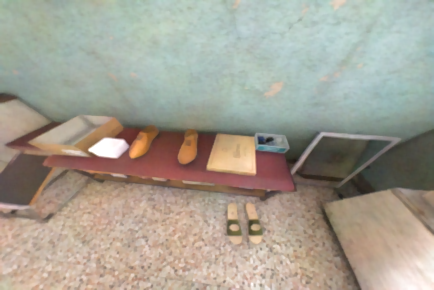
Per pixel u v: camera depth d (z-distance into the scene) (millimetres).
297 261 671
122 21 443
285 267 652
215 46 476
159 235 739
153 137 749
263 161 672
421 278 409
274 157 698
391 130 720
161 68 565
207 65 534
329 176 886
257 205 884
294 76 534
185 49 494
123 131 838
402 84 516
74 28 475
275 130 820
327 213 785
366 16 375
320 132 673
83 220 786
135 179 896
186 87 630
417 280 416
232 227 769
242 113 731
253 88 598
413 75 486
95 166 646
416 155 727
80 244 699
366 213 584
